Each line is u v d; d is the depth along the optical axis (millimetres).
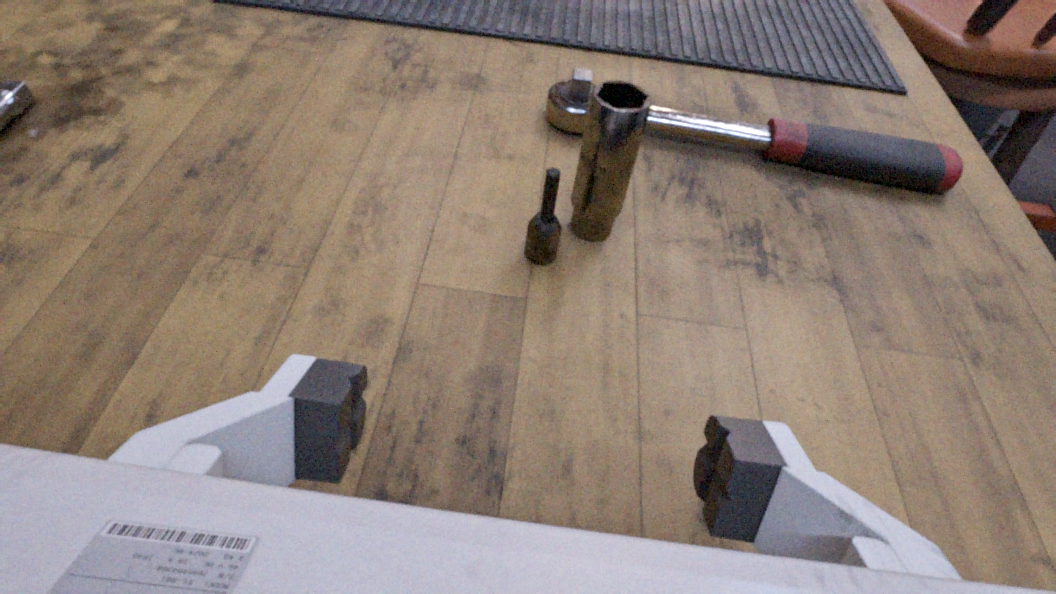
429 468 182
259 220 244
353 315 217
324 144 280
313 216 248
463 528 70
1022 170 1941
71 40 321
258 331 209
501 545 68
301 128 286
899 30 416
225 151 271
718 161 297
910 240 270
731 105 332
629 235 257
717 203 276
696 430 199
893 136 295
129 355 199
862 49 385
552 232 229
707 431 121
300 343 208
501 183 272
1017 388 221
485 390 202
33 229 231
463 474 182
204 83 304
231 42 332
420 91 315
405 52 339
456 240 246
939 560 86
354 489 176
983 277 259
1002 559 178
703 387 210
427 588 61
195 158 266
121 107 286
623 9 392
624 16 385
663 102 328
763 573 69
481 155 284
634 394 206
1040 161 1987
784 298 241
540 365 210
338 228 245
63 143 265
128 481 69
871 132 297
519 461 186
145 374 195
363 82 316
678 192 278
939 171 283
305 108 297
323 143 280
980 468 198
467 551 66
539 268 240
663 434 197
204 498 68
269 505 69
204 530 64
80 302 211
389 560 64
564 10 384
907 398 214
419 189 265
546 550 68
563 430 195
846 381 216
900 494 189
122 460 83
